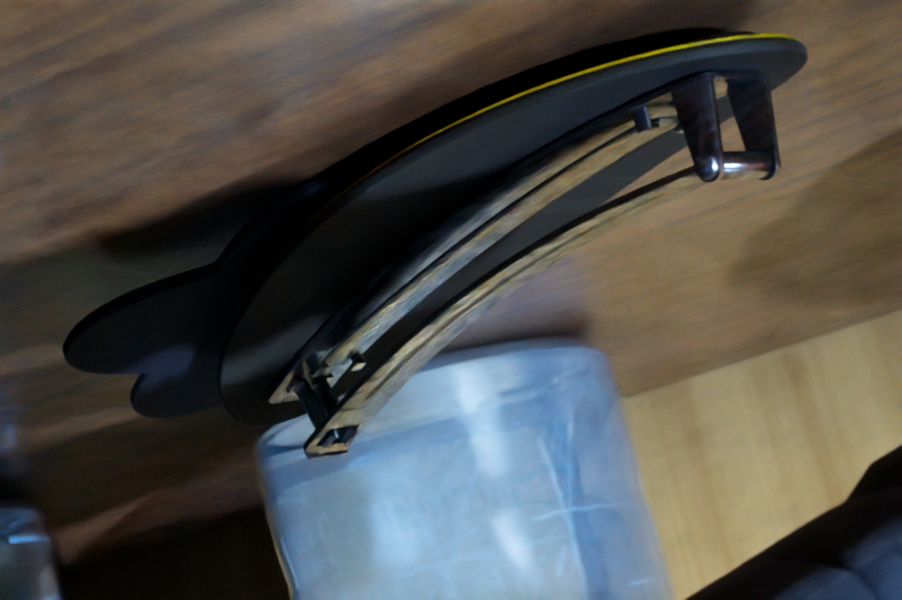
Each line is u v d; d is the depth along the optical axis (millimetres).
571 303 291
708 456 407
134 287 218
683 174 173
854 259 315
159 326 208
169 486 372
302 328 212
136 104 160
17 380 249
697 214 253
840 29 187
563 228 185
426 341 206
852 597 88
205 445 335
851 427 394
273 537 452
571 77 169
